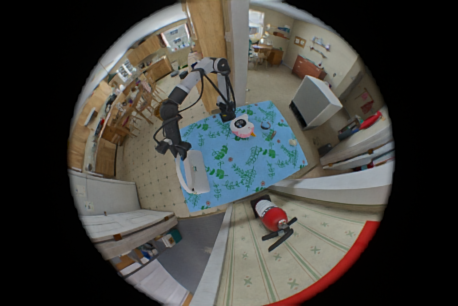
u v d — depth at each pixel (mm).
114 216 369
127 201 859
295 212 363
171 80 2095
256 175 527
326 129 1349
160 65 1711
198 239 1011
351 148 505
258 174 528
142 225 493
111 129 986
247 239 317
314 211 268
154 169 1326
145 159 1390
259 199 545
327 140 1285
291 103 1409
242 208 820
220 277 109
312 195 332
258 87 1669
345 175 192
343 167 852
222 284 80
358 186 84
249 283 75
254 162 546
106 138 907
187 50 1875
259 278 86
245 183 519
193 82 228
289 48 1327
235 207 931
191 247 961
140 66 1222
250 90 1644
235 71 669
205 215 1117
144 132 1570
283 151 553
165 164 1337
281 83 1725
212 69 232
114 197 596
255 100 1559
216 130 613
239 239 335
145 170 1332
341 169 1019
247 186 514
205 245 979
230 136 596
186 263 828
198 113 1544
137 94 966
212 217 1110
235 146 577
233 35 288
